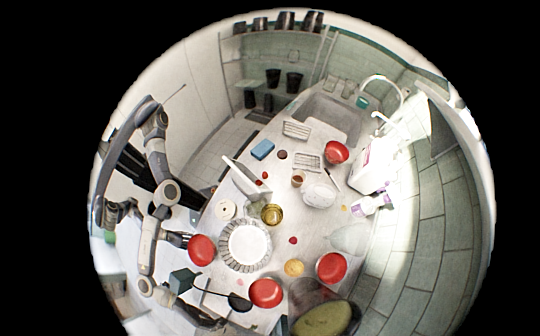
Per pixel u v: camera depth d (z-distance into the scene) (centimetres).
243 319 72.5
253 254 45.4
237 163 41.2
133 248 90.5
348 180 55.0
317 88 75.4
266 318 75.4
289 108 62.1
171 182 28.3
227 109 137.0
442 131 11.8
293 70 86.8
